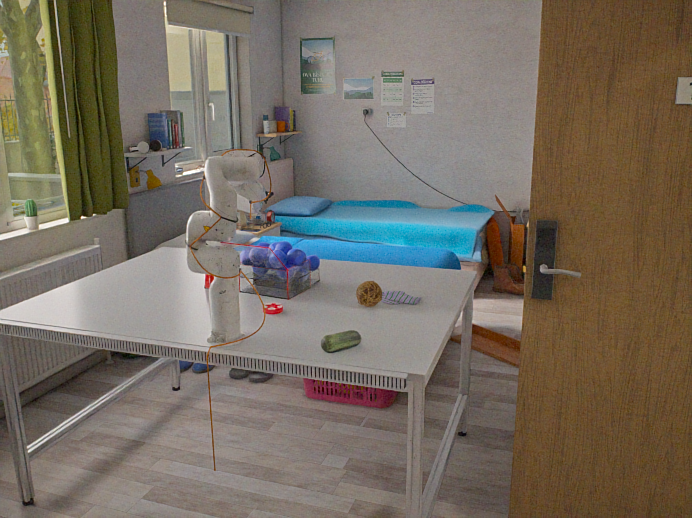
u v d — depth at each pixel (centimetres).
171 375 355.5
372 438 307.2
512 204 570.2
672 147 192.5
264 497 262.7
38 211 360.3
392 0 562.2
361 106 594.4
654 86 190.3
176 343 211.2
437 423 320.5
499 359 395.1
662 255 200.7
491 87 552.3
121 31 393.2
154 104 430.3
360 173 610.3
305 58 601.0
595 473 225.4
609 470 223.3
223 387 361.5
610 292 209.1
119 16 390.4
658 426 213.6
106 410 335.7
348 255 422.7
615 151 198.5
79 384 365.9
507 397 347.0
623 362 212.9
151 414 331.4
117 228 404.7
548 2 195.4
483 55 548.2
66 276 348.2
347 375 191.0
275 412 332.9
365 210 585.3
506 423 319.8
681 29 184.3
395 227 515.8
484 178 572.9
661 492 218.4
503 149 561.4
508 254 573.5
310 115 613.0
